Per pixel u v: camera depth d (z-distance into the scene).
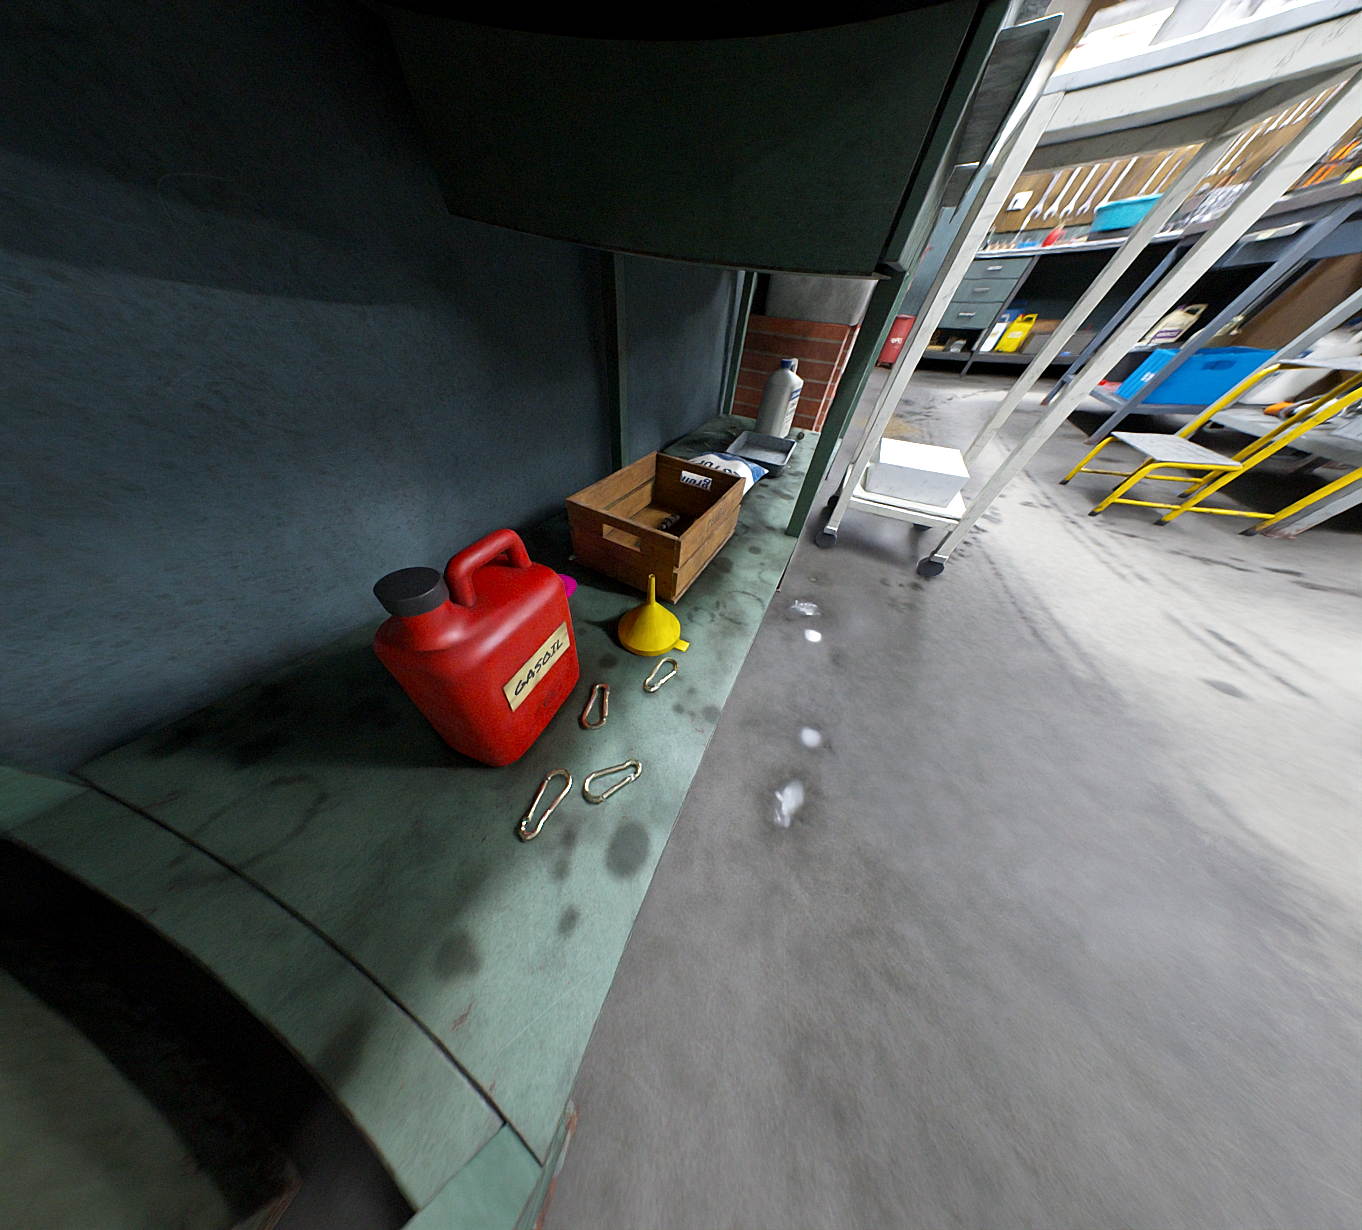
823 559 1.286
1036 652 1.023
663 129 0.389
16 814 0.432
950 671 0.941
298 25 0.462
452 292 0.618
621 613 0.708
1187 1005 0.566
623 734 0.522
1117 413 2.397
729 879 0.574
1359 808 0.806
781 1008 0.493
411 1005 0.341
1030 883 0.626
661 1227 0.406
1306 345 1.925
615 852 0.419
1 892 0.504
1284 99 0.803
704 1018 0.480
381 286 0.544
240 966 0.360
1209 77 0.702
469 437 0.713
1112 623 1.144
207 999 0.487
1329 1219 0.488
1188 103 0.720
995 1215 0.438
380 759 0.476
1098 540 1.533
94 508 0.430
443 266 0.599
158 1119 0.390
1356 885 0.710
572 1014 0.339
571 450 0.982
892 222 0.362
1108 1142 0.480
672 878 0.568
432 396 0.635
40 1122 0.354
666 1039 0.467
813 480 0.884
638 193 0.421
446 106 0.467
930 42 0.314
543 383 0.826
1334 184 2.121
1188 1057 0.535
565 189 0.450
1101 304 4.388
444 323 0.620
